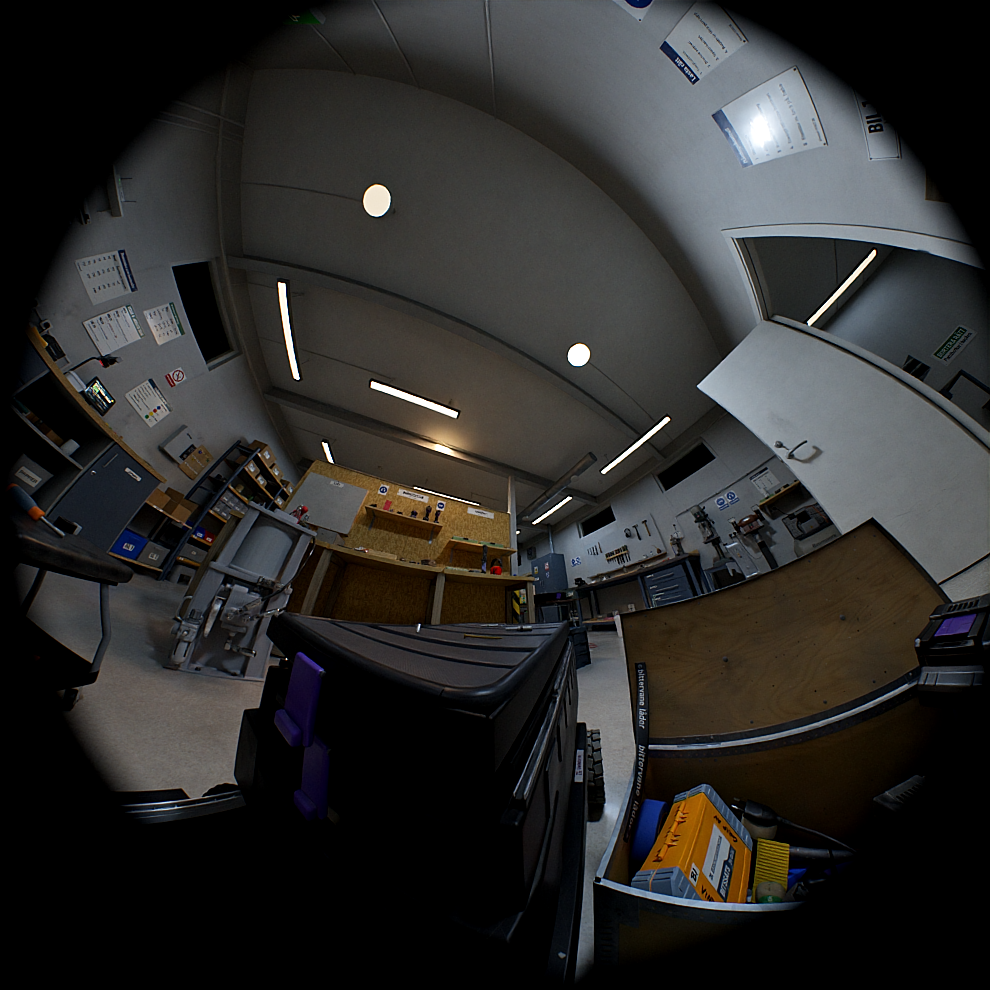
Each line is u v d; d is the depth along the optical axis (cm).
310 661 7.8
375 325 159.2
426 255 116.2
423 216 89.2
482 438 304.8
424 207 83.3
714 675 16.9
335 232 79.4
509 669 11.2
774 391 74.8
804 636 10.5
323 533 124.5
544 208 90.9
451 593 185.4
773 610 16.5
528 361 189.7
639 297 145.2
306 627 11.2
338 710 7.8
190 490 83.4
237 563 45.8
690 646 22.8
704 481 243.0
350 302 134.0
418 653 14.5
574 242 112.4
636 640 29.9
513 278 140.0
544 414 272.1
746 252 47.6
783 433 69.7
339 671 7.7
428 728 5.2
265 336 127.4
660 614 30.5
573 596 357.8
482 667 11.5
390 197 62.5
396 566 136.6
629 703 54.0
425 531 212.6
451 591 186.8
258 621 44.5
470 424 281.8
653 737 15.2
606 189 71.2
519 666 10.9
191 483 84.4
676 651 23.8
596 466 368.1
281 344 142.6
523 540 687.7
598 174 60.2
